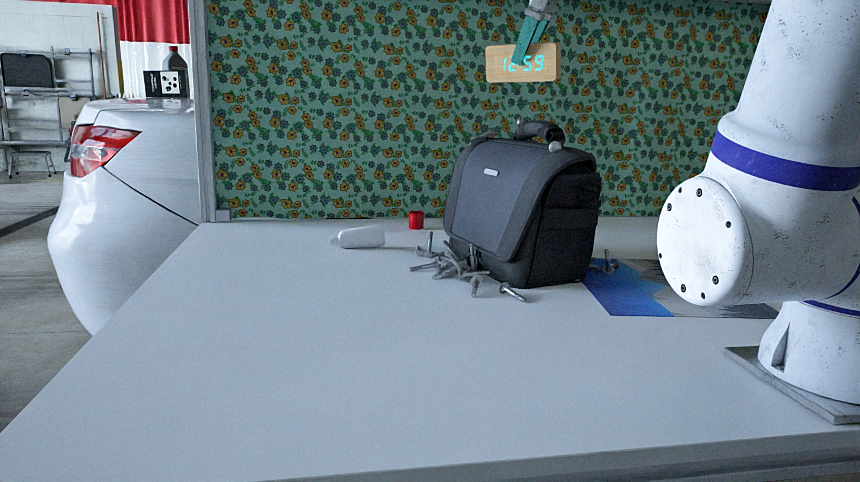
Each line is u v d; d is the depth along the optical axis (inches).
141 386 30.07
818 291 28.16
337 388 30.48
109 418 27.06
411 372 32.51
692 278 28.64
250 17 66.83
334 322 39.37
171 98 96.47
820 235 26.10
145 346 34.79
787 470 28.30
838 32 22.81
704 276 27.81
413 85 71.70
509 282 48.23
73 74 316.85
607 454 25.69
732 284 26.44
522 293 46.52
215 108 67.58
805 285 27.50
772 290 27.25
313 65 68.94
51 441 25.16
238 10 66.27
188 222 76.54
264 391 29.95
